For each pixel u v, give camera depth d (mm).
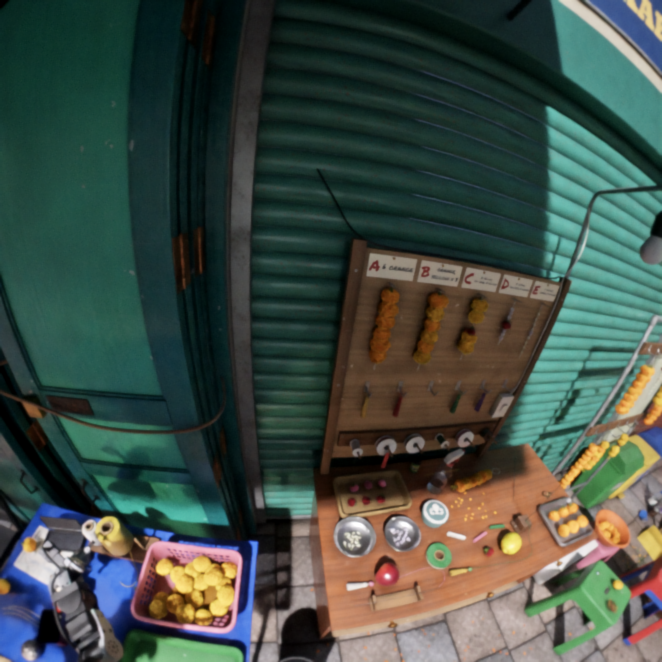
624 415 1709
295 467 1297
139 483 775
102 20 237
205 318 722
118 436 663
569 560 1119
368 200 768
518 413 1409
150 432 613
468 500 1029
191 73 374
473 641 951
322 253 835
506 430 1467
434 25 515
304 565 1303
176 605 524
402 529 894
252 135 609
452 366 927
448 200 807
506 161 753
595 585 837
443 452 1449
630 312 1213
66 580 352
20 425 644
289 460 1279
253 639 912
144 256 456
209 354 776
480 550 827
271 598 1111
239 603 612
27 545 493
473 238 874
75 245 418
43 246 398
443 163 740
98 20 235
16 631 297
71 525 610
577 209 868
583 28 459
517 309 858
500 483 1112
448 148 721
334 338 979
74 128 319
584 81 552
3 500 665
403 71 596
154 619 454
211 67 450
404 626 1042
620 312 1191
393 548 804
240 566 646
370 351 809
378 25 523
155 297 498
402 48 561
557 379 1335
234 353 908
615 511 1614
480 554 813
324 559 776
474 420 1105
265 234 771
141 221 425
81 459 680
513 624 1006
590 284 1065
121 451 692
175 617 525
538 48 504
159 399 621
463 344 878
